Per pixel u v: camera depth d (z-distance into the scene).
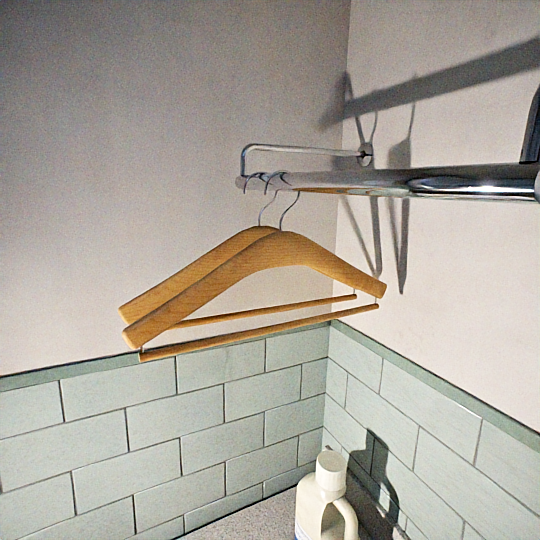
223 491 0.804
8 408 0.562
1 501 0.589
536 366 0.441
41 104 0.499
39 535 0.631
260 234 0.530
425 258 0.579
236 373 0.748
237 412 0.772
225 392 0.746
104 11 0.509
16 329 0.546
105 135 0.543
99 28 0.510
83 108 0.522
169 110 0.578
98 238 0.571
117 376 0.632
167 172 0.598
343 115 0.734
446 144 0.526
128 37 0.529
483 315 0.497
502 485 0.492
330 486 0.623
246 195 0.674
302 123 0.694
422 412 0.607
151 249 0.614
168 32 0.552
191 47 0.572
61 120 0.513
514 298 0.457
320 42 0.674
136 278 0.613
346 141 0.734
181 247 0.638
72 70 0.507
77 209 0.548
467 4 0.482
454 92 0.507
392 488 0.693
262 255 0.458
